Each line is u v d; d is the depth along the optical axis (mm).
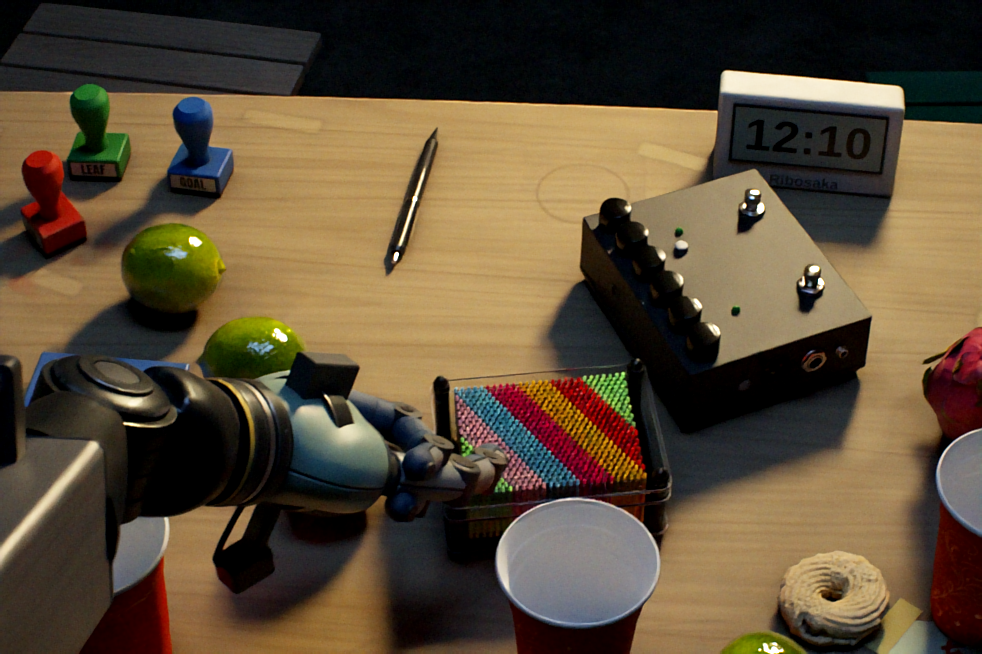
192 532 1063
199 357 1111
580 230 1244
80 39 1868
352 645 1008
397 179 1281
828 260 1223
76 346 1169
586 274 1197
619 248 1148
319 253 1229
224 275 1214
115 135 1286
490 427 1058
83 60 1833
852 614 999
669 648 1006
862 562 1024
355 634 1013
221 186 1263
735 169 1268
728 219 1175
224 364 1090
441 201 1265
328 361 885
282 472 857
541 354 1163
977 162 1295
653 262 1126
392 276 1213
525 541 936
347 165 1292
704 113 1332
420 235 1241
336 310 1191
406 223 1234
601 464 1038
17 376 657
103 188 1277
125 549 975
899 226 1247
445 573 1043
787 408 1130
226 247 1233
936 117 1764
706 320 1111
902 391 1140
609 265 1154
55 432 695
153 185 1279
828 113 1233
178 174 1259
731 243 1159
